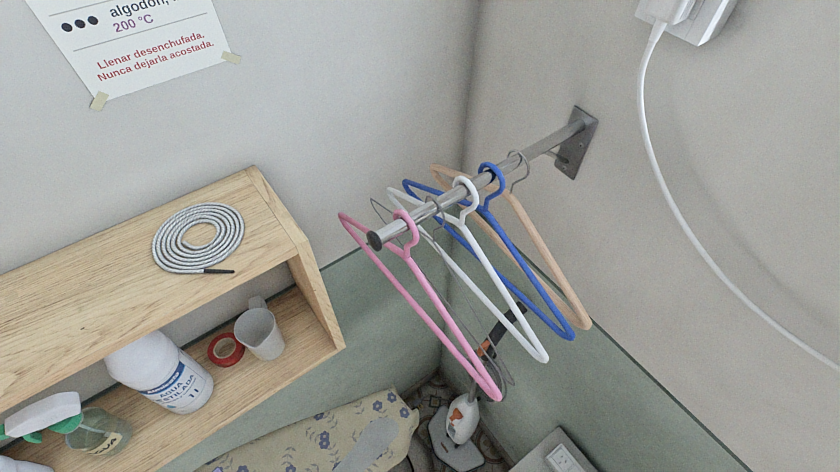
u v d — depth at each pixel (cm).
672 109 51.2
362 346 132.1
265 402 117.2
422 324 151.3
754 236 50.4
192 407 73.2
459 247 119.9
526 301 66.5
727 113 46.4
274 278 83.9
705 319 62.1
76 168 48.9
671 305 66.1
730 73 44.3
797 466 61.3
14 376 44.3
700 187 53.0
